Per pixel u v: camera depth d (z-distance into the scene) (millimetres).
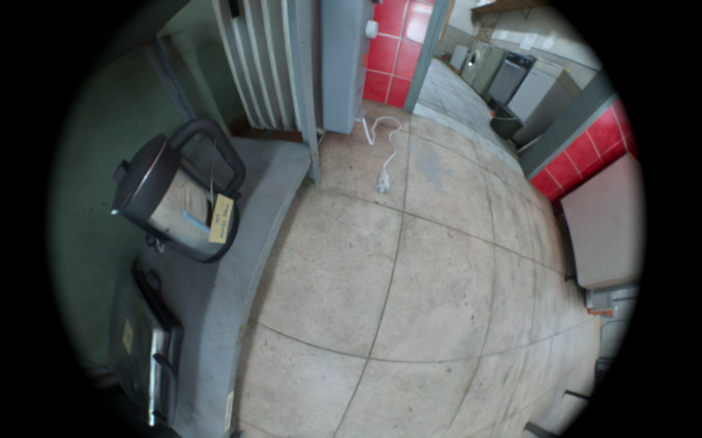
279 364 282
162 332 109
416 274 391
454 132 671
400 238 427
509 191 551
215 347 176
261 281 364
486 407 170
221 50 232
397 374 283
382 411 229
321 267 389
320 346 313
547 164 433
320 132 448
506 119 643
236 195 275
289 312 341
